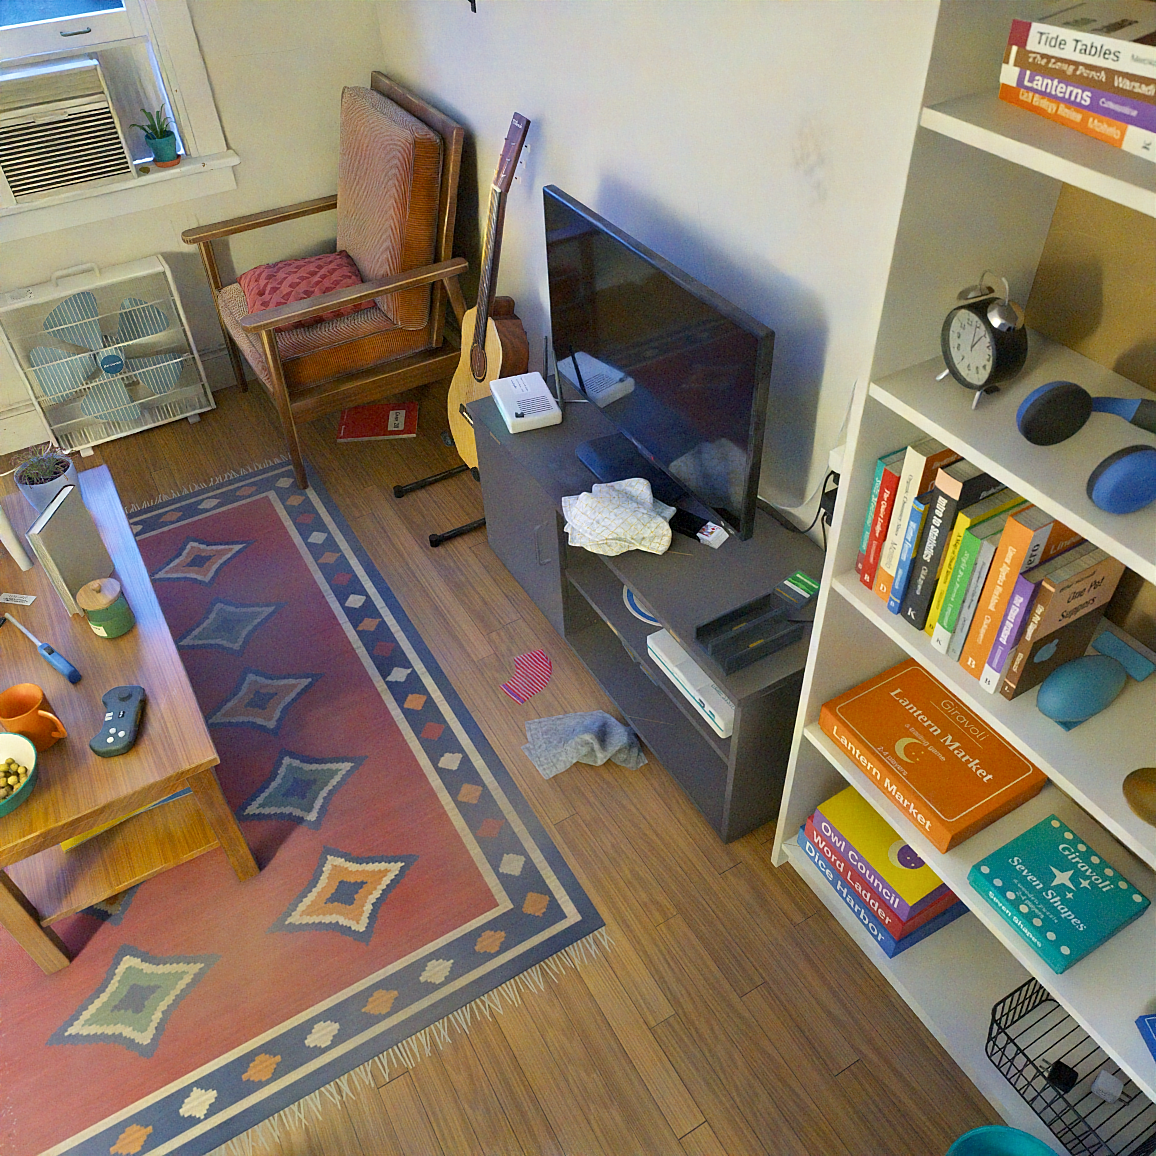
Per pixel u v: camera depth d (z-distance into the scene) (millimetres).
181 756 1694
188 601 2594
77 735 1735
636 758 2161
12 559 2090
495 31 2341
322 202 3105
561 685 2345
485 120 2568
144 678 1829
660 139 1916
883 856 1693
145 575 2039
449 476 2948
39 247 2852
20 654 1885
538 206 2484
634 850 2014
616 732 2201
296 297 2795
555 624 2365
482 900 1939
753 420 1637
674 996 1792
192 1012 1796
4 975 1859
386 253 2774
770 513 1977
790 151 1610
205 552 2737
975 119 957
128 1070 1725
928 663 1311
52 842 1685
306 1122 1656
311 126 3039
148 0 2641
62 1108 1682
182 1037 1763
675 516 1955
